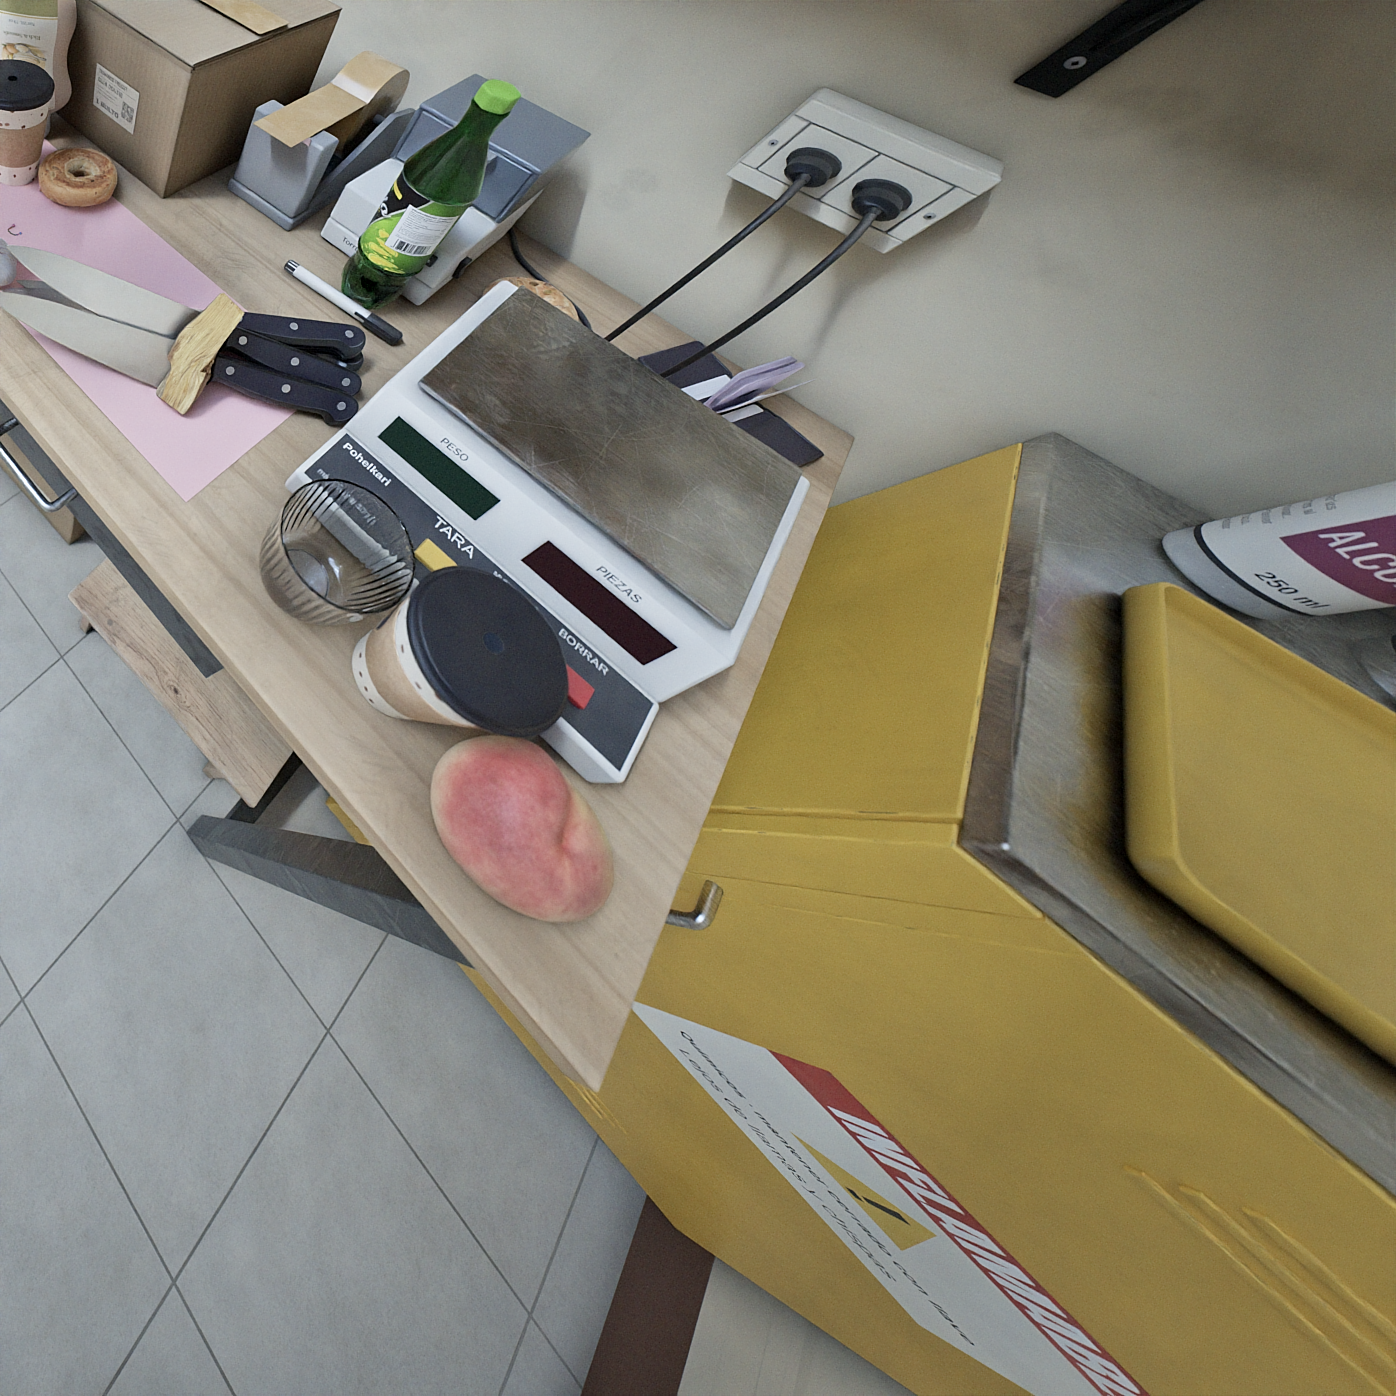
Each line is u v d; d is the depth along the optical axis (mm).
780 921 425
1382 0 323
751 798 425
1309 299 375
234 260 631
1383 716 345
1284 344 389
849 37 462
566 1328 764
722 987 499
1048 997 319
